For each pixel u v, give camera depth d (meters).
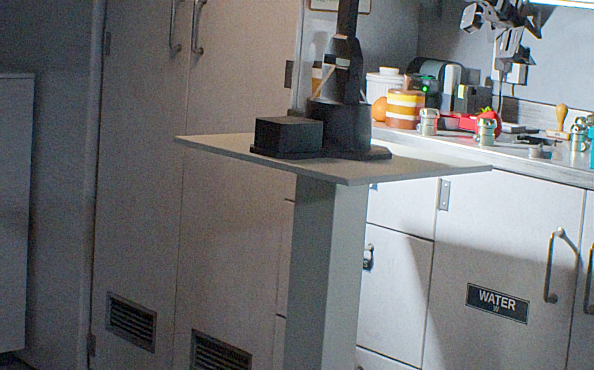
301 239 2.115
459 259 2.395
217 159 2.952
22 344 3.595
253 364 2.887
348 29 2.064
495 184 2.321
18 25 3.593
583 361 2.185
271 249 2.821
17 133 3.471
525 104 2.814
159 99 3.115
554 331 2.231
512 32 2.295
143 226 3.191
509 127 2.644
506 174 2.301
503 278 2.316
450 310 2.418
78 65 3.355
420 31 3.043
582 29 2.686
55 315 3.504
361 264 2.140
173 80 3.068
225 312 2.956
